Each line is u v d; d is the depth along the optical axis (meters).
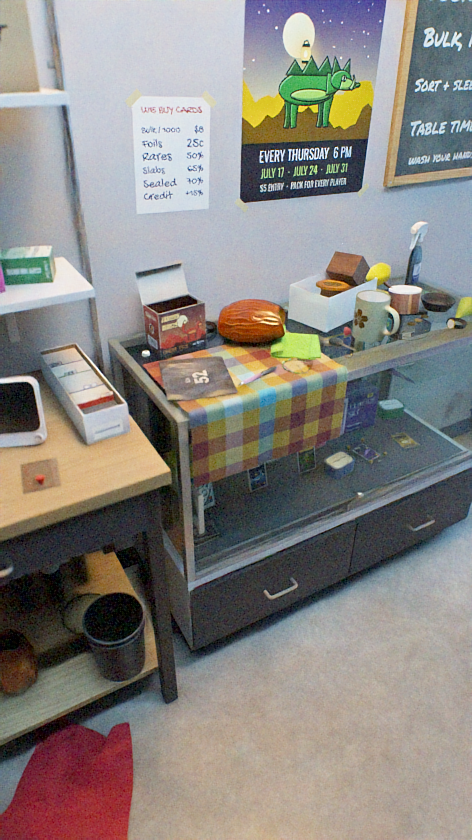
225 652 1.823
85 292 1.228
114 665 1.513
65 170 1.358
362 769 1.520
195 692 1.707
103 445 1.264
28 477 1.168
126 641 1.466
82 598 1.809
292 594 1.827
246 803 1.450
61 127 1.309
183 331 1.529
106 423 1.264
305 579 1.822
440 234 2.099
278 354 1.508
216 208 1.602
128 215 1.487
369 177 1.813
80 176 1.381
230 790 1.476
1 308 1.155
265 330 1.512
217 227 1.632
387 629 1.896
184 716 1.645
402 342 1.621
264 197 1.658
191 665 1.784
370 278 1.954
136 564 2.138
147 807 1.442
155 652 1.645
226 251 1.685
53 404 1.411
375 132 1.742
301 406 1.435
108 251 1.507
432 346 1.599
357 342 2.063
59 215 1.401
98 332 1.582
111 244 1.502
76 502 1.107
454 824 1.407
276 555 1.694
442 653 1.819
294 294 1.685
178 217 1.559
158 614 1.449
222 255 1.685
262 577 1.695
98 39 1.259
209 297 1.733
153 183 1.477
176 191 1.518
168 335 1.506
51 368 1.435
